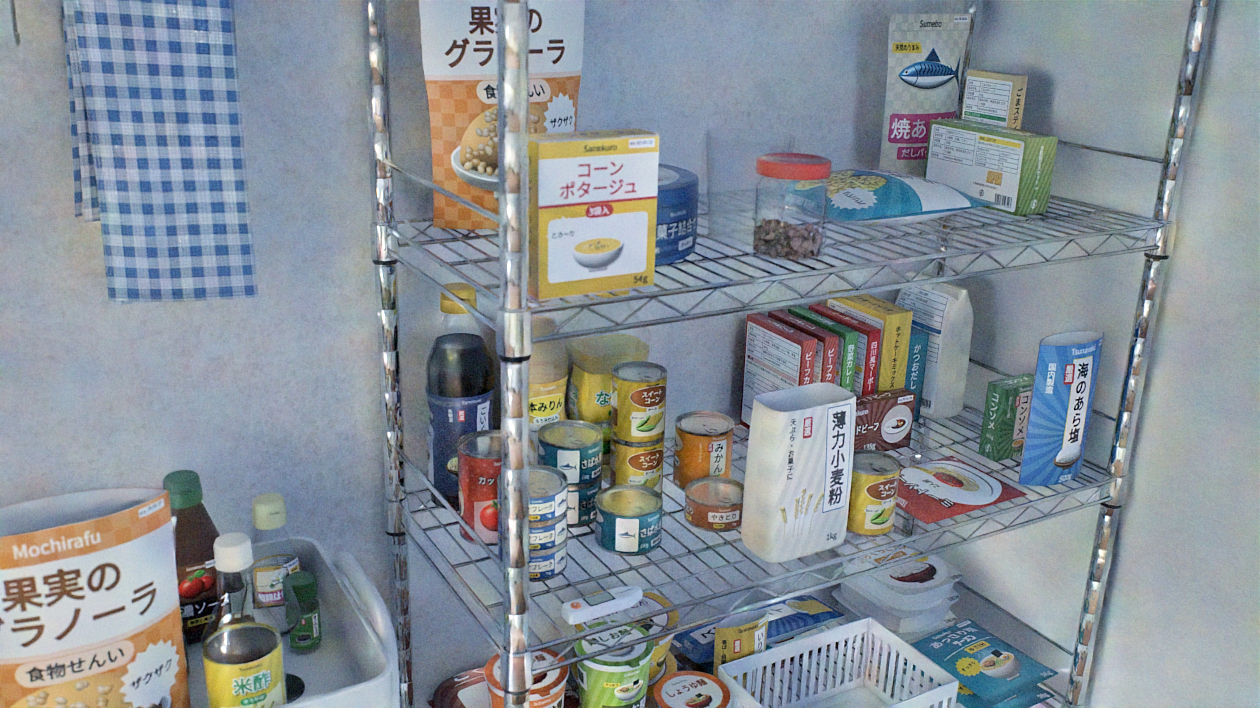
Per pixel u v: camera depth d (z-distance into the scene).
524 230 0.948
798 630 1.678
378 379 1.352
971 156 1.440
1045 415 1.424
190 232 1.126
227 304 1.237
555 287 1.000
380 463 1.387
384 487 1.400
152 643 0.981
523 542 1.042
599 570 1.609
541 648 1.091
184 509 1.182
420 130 1.287
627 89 1.402
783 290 1.623
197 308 1.222
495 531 1.266
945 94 1.551
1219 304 1.391
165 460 1.254
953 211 1.311
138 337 1.201
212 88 1.102
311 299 1.282
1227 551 1.429
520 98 0.910
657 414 1.340
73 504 0.968
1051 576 1.684
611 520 1.249
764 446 1.218
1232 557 1.424
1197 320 1.420
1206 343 1.414
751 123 1.509
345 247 1.284
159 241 1.110
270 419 1.300
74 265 1.149
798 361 1.479
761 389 1.562
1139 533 1.539
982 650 1.620
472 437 1.291
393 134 1.272
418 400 1.387
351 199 1.271
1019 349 1.676
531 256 0.995
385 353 1.304
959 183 1.464
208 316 1.231
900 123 1.536
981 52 1.660
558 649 1.615
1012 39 1.608
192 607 1.206
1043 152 1.376
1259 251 1.338
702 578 1.714
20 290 1.131
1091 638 1.571
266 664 1.025
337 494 1.371
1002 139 1.391
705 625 1.667
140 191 1.089
